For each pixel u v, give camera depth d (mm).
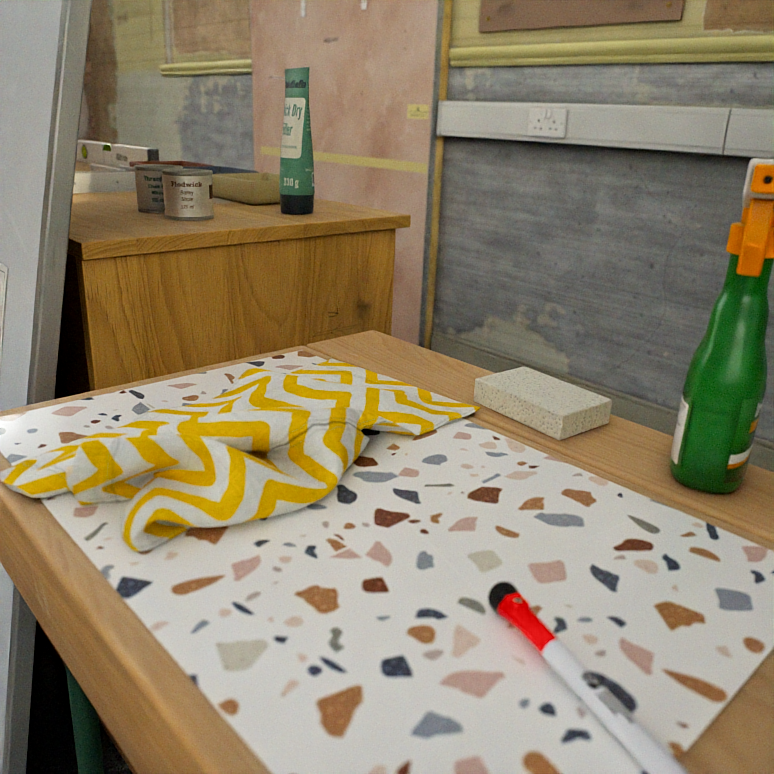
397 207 2844
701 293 2082
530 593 381
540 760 280
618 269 2265
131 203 1018
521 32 2343
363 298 1001
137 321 783
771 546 434
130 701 389
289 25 3105
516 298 2593
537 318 2542
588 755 283
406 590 379
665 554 420
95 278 738
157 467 438
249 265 860
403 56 2651
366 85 2829
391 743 285
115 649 333
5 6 759
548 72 2301
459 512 457
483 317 2729
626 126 2092
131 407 595
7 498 454
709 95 1946
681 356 2169
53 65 655
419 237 2788
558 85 2284
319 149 3130
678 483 508
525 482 498
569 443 565
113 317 763
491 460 528
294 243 895
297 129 925
